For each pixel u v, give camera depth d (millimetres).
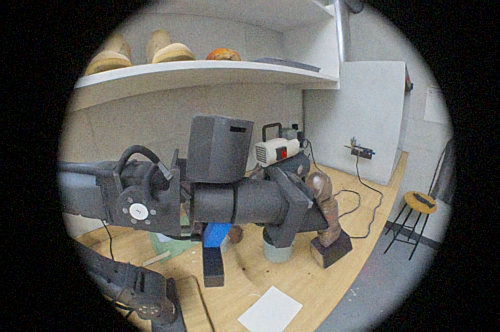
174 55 239
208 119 135
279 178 216
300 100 945
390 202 577
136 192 121
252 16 520
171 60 253
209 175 152
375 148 695
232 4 414
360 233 464
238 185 182
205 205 165
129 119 447
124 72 198
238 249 465
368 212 549
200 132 136
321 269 373
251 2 411
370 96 632
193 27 464
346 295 928
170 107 527
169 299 277
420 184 1098
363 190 690
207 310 287
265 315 276
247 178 199
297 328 242
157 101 490
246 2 409
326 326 748
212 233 200
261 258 430
